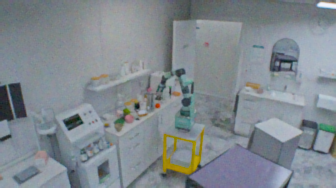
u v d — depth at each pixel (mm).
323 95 3375
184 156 2991
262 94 3678
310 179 2874
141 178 3009
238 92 3933
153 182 2940
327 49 3215
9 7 1600
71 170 2242
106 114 2786
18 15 1685
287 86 3748
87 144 2081
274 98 3513
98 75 2651
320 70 3298
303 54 3450
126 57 3021
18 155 1908
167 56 3938
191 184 1531
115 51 2815
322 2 2169
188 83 2531
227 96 5733
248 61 4005
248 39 3885
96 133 2282
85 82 2499
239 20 3853
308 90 3565
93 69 2564
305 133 3528
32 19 1804
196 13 4257
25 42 1798
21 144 1934
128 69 3109
